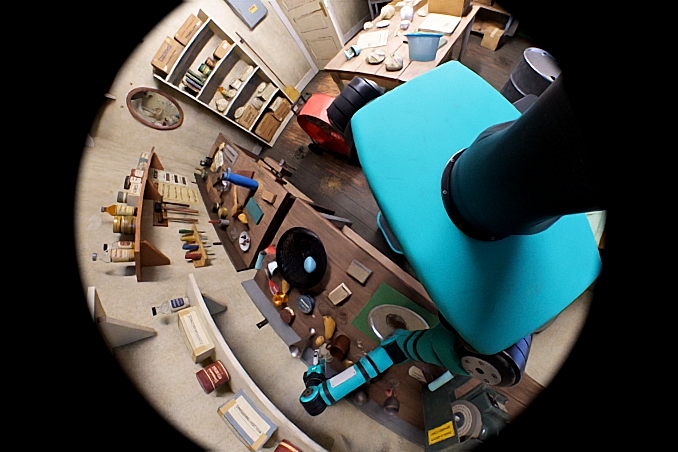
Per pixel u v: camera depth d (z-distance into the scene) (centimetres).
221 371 27.3
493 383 8.0
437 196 10.0
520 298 6.5
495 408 20.4
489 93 8.1
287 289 69.0
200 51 77.2
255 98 154.8
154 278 39.8
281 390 39.2
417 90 10.8
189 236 72.8
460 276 8.8
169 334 29.9
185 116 110.4
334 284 63.3
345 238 63.2
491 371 8.5
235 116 152.0
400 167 11.2
